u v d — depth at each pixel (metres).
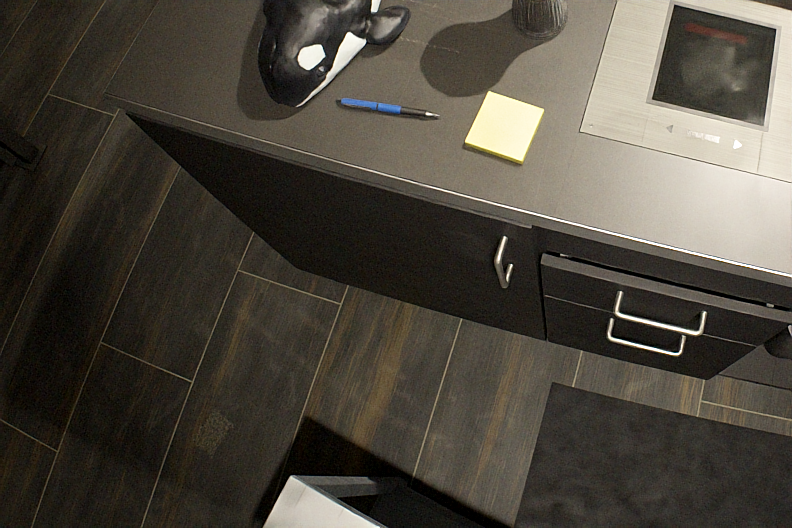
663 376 1.617
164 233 1.690
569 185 0.840
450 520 1.305
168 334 1.570
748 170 0.863
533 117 0.869
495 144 0.848
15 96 1.844
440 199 0.859
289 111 0.863
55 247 1.641
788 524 1.464
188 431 1.467
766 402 1.599
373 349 1.602
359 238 1.134
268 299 1.636
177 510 1.378
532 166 0.849
